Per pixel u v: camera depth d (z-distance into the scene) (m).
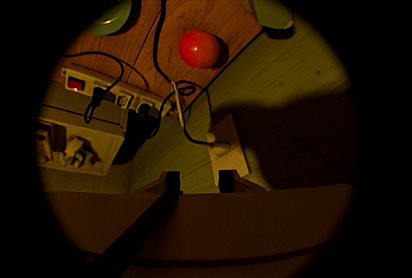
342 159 0.138
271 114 0.218
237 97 0.282
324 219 0.053
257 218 0.058
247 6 0.177
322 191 0.071
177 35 0.238
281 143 0.198
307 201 0.065
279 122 0.206
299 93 0.189
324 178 0.149
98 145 0.459
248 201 0.068
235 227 0.054
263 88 0.239
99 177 0.714
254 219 0.057
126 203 0.067
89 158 0.467
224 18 0.221
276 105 0.214
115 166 0.791
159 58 0.272
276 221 0.055
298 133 0.182
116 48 0.239
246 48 0.288
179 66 0.293
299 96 0.189
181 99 0.375
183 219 0.058
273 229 0.051
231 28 0.237
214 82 0.353
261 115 0.232
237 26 0.235
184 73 0.309
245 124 0.254
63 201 0.065
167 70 0.297
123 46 0.239
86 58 0.241
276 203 0.066
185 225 0.055
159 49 0.256
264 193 0.074
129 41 0.233
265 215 0.059
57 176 0.589
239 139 0.248
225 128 0.278
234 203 0.067
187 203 0.068
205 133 0.339
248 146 0.240
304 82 0.186
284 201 0.067
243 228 0.053
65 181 0.604
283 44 0.220
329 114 0.156
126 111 0.441
